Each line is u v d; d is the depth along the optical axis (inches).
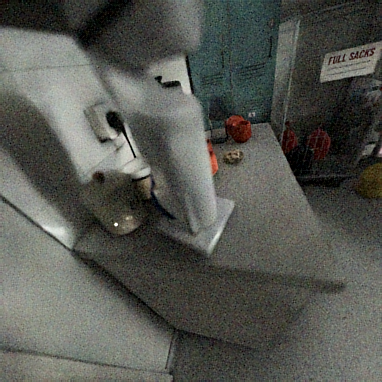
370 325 29.58
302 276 8.17
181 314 22.10
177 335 33.78
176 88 17.74
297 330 31.03
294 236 9.90
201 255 10.19
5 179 9.45
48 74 11.79
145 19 4.53
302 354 28.57
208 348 31.63
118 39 5.07
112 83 5.80
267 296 11.70
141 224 13.45
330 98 58.54
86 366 13.49
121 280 17.23
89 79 15.08
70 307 13.20
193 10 4.81
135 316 21.12
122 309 18.88
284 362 28.28
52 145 11.90
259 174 15.42
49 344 11.70
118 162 18.40
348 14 43.79
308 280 8.23
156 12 4.39
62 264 12.71
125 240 12.45
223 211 11.79
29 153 10.58
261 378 27.44
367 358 26.78
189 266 10.21
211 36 40.65
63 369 11.78
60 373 11.58
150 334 24.39
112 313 17.42
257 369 28.29
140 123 6.42
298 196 12.31
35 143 10.91
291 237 9.89
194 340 32.97
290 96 60.64
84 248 12.68
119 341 18.28
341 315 31.38
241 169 16.70
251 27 38.18
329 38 49.23
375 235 41.52
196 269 10.28
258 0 35.32
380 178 46.12
